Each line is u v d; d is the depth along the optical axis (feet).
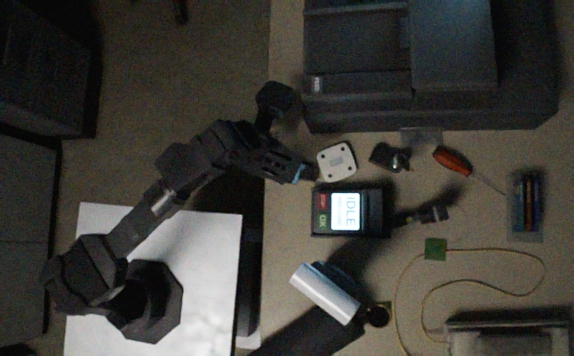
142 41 6.639
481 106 2.030
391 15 2.025
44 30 5.316
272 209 2.618
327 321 2.175
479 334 2.056
